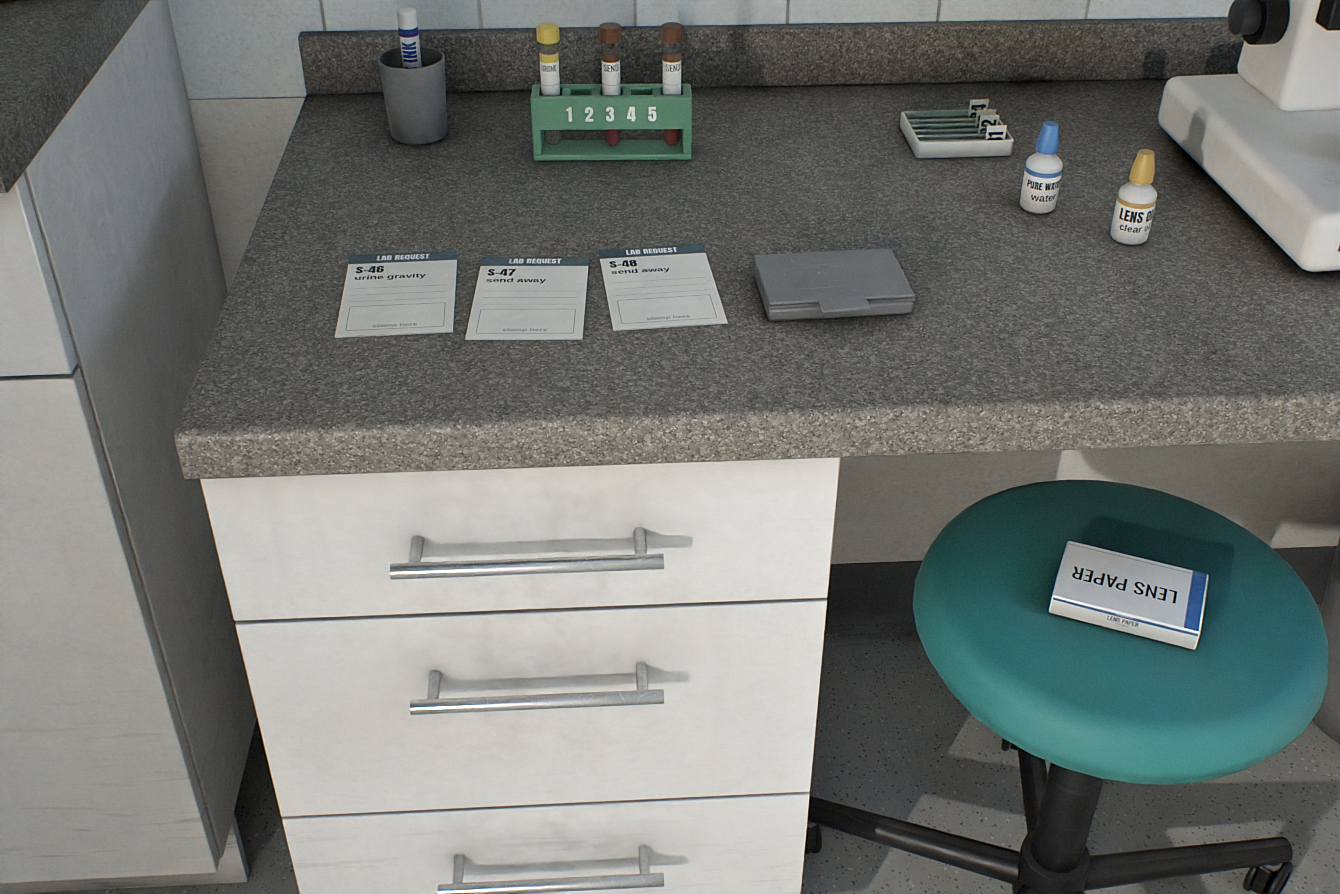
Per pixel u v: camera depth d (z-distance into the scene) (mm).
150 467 1255
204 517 1420
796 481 1009
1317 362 1008
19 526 1159
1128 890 1542
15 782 1334
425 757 1149
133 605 1217
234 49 1385
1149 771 1080
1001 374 992
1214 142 1220
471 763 1157
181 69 1391
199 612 1391
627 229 1168
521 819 1201
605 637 1085
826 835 1599
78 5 1164
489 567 987
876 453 974
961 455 1741
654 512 1017
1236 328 1046
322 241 1147
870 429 961
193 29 1371
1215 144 1218
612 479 997
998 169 1270
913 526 1802
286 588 1035
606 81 1246
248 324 1040
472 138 1317
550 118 1253
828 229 1171
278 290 1081
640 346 1019
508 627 1072
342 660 1080
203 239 1450
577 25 1394
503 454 953
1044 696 1101
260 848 1578
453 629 1069
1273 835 1604
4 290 1034
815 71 1419
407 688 1102
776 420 952
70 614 1218
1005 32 1409
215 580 1453
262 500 987
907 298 1049
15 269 1025
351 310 1055
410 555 997
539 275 1101
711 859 1250
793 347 1019
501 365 996
